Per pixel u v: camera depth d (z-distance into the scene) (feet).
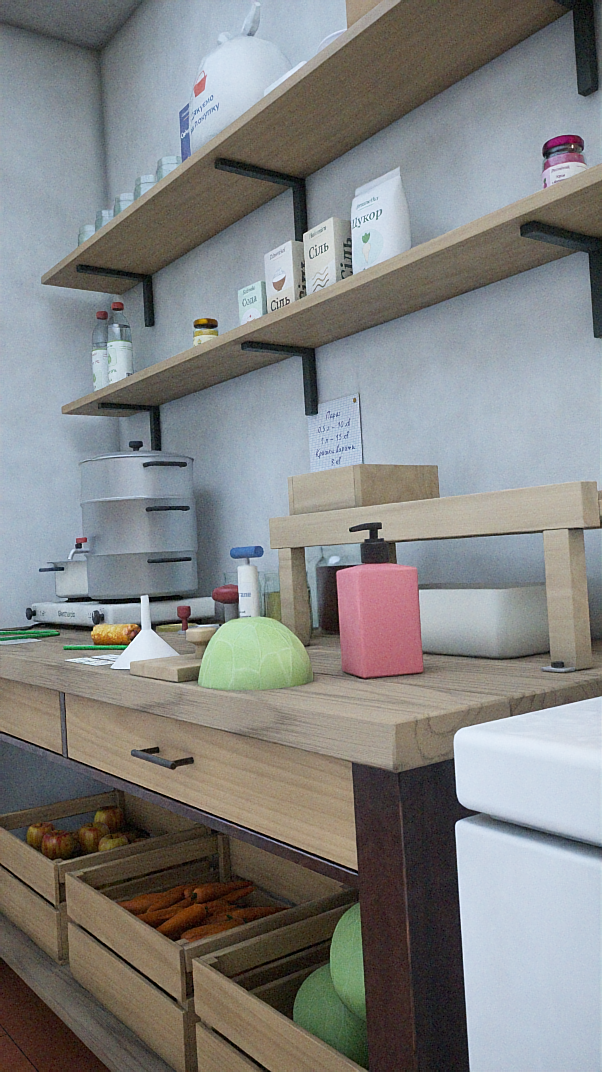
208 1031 4.238
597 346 4.332
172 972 4.500
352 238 5.103
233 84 5.619
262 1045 3.841
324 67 4.771
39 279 8.320
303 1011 4.272
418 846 2.732
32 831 6.794
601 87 4.269
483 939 2.155
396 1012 2.743
